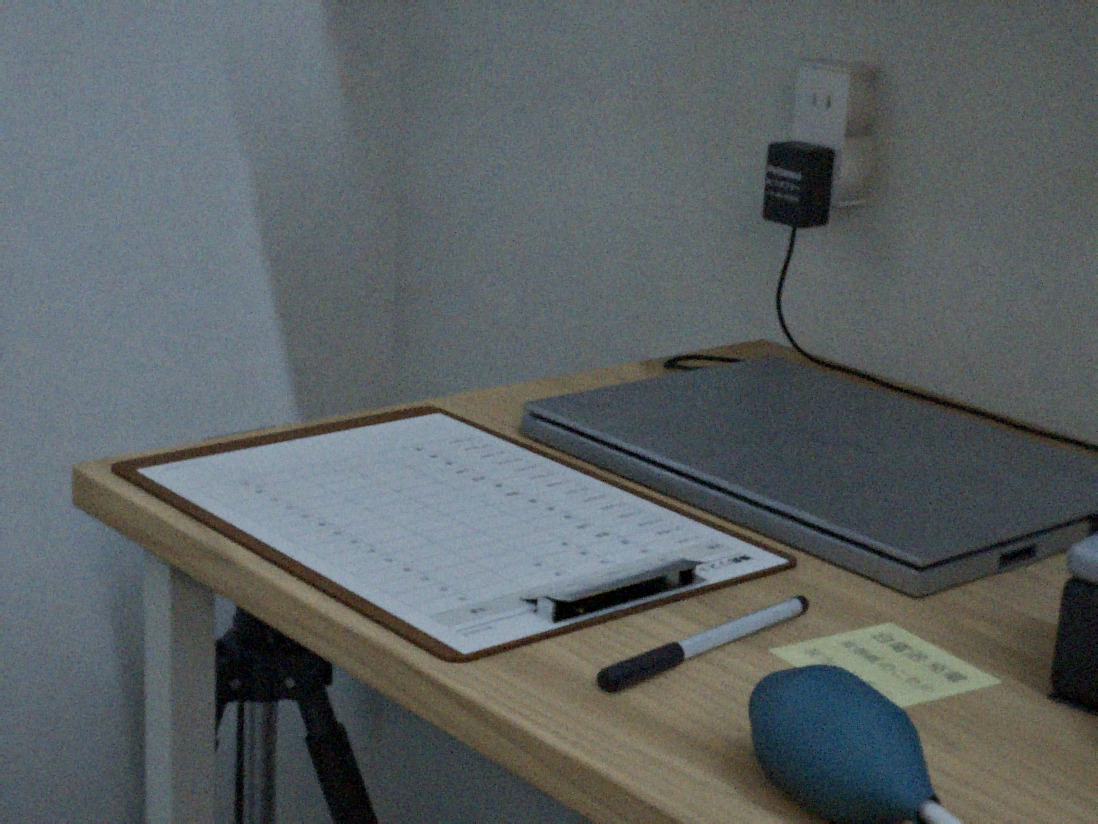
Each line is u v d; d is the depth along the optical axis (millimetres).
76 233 1618
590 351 1643
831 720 742
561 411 1183
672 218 1544
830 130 1367
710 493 1084
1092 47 1233
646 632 927
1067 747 833
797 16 1415
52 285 1616
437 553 1002
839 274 1420
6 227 1577
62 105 1582
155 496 1068
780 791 782
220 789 1861
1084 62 1239
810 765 741
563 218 1644
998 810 776
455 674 871
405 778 1954
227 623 1817
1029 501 1068
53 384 1640
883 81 1364
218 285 1719
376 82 1772
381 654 901
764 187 1383
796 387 1260
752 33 1451
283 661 1503
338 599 942
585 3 1584
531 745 824
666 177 1543
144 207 1653
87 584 1710
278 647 1512
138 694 1774
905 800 726
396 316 1849
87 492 1106
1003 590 1002
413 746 1934
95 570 1712
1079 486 1097
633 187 1573
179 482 1084
